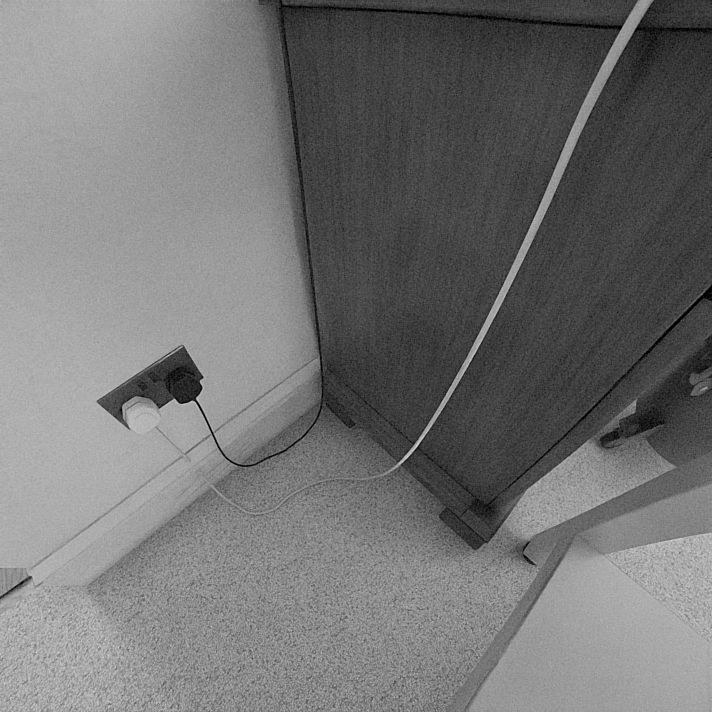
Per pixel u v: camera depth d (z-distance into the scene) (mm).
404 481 734
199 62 288
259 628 555
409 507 700
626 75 147
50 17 217
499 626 558
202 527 663
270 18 305
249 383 644
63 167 263
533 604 396
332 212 404
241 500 702
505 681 345
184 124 311
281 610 575
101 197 296
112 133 274
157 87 277
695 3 115
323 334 649
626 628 373
